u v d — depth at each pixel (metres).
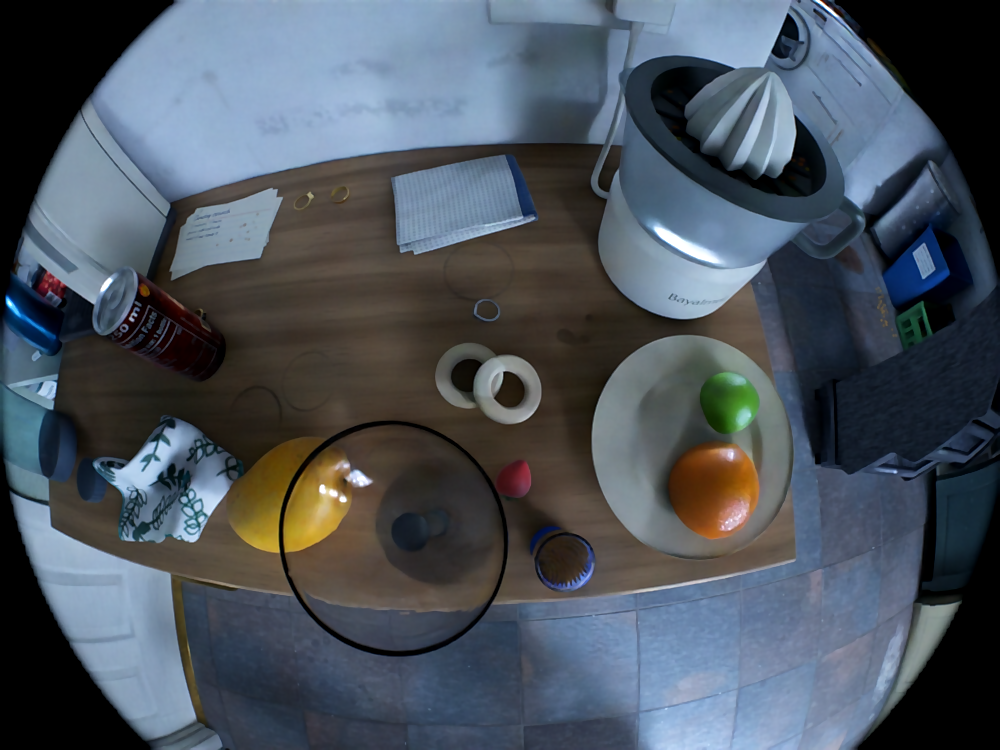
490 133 0.366
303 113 0.312
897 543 1.048
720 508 0.241
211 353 0.294
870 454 0.891
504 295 0.326
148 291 0.215
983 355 0.456
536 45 0.269
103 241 0.250
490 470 0.288
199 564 0.265
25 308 0.248
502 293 0.326
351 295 0.328
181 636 0.993
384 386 0.306
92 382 0.310
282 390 0.306
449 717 0.964
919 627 0.833
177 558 0.265
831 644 0.967
